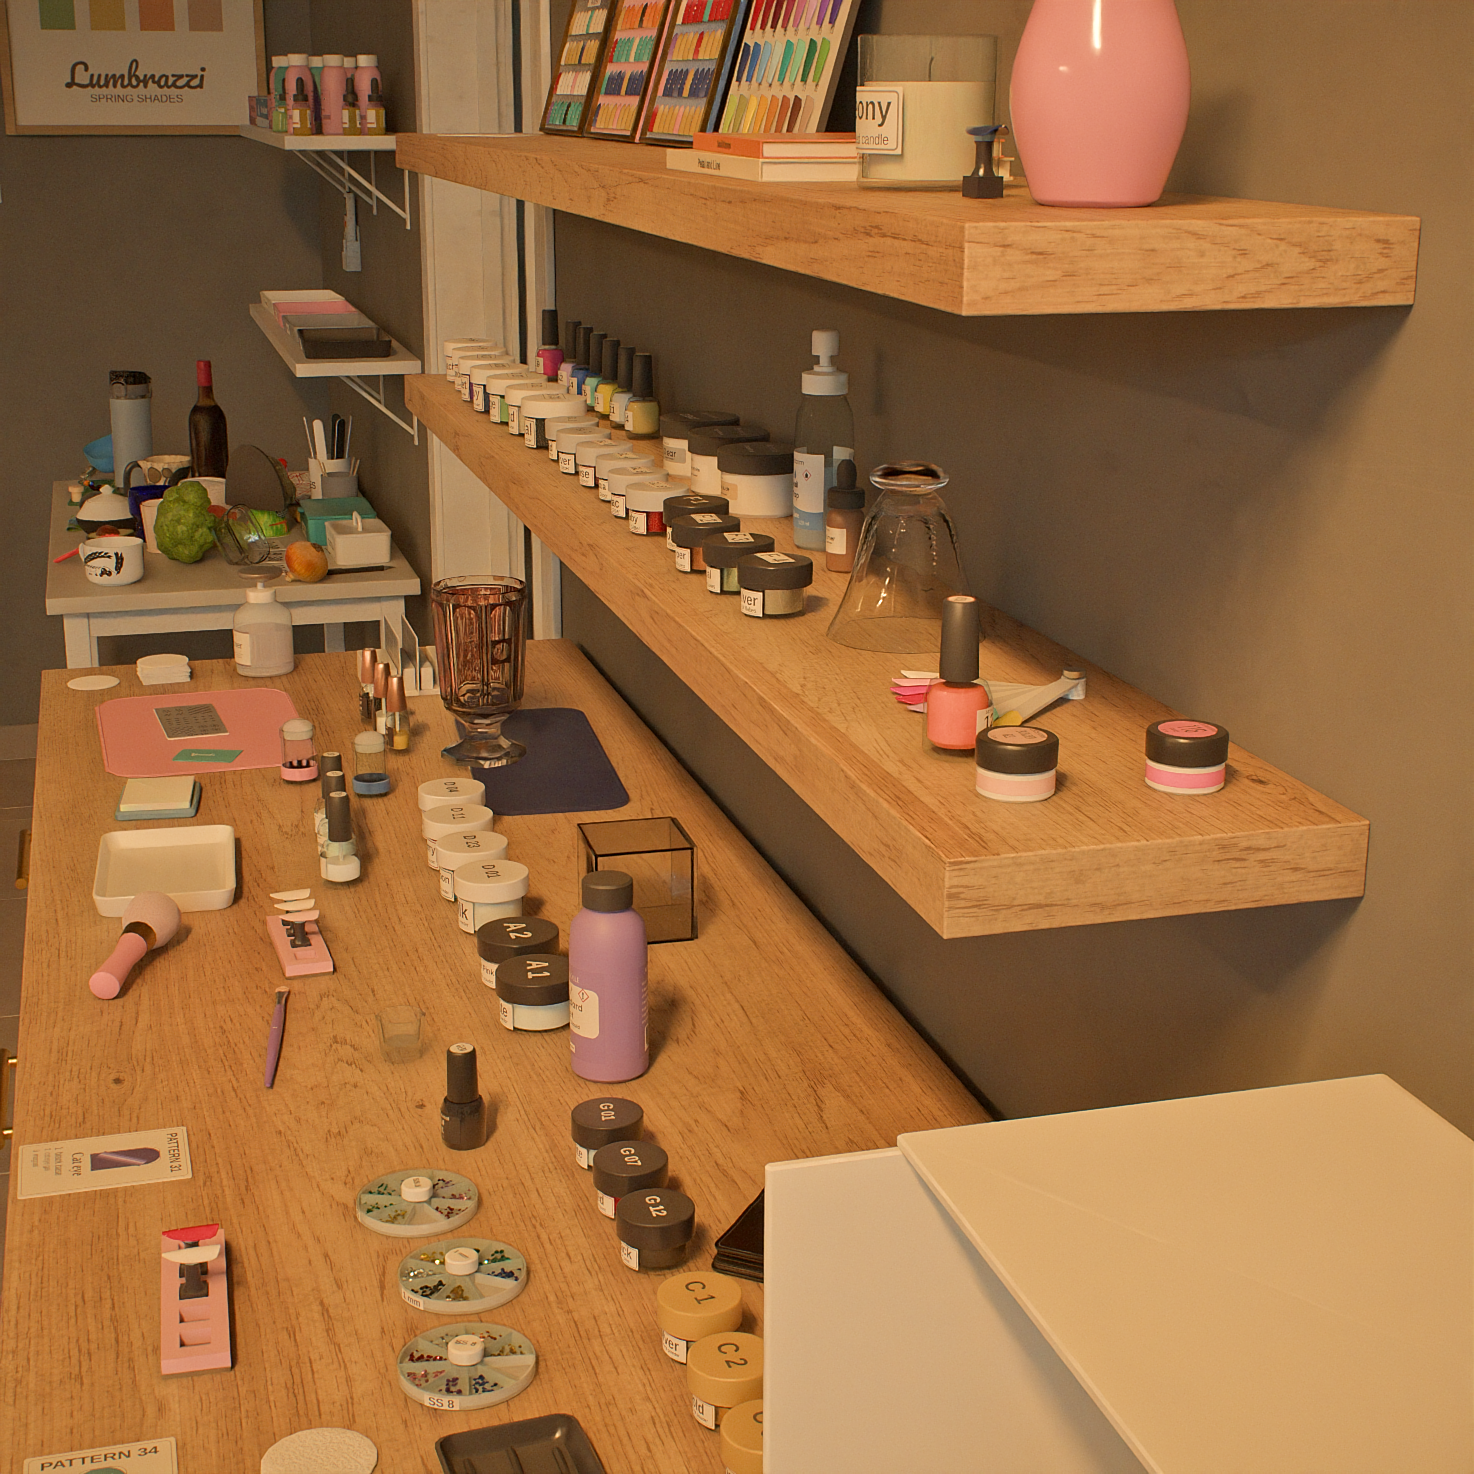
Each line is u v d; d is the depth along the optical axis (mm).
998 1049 1450
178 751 2205
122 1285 1228
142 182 5215
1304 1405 649
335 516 4157
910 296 933
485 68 3520
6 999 4041
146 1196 1327
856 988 1637
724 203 1195
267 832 1974
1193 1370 667
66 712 2348
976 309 879
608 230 2373
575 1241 1277
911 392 1519
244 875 1866
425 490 3895
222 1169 1360
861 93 1116
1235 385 1084
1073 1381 863
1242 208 978
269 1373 1145
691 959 1690
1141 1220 755
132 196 5217
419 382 2445
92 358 5288
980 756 1018
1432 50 906
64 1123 1419
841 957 1696
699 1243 1275
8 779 5319
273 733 2268
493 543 3725
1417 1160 798
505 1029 1564
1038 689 1179
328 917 1773
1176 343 1140
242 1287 1227
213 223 5282
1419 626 945
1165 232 892
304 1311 1203
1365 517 980
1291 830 983
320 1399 1123
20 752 5476
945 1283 835
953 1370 846
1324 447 1009
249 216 5300
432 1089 1470
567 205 1588
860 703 1178
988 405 1388
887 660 1267
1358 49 959
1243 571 1089
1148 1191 775
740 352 1917
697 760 2165
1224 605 1111
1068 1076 1343
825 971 1669
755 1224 1268
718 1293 1159
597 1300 1215
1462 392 903
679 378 2126
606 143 2045
